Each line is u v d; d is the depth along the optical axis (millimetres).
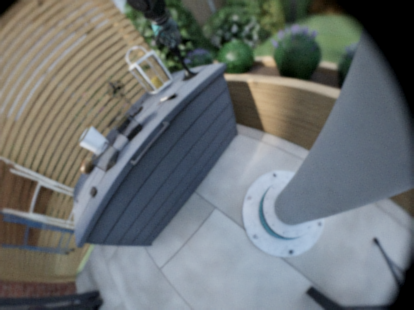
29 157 469
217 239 644
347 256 212
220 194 741
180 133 492
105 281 937
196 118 500
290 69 306
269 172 618
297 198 228
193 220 767
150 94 616
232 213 658
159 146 463
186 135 519
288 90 345
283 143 614
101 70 508
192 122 498
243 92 561
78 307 605
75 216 509
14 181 400
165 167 542
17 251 542
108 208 450
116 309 739
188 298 562
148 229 706
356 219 232
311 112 330
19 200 495
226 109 590
